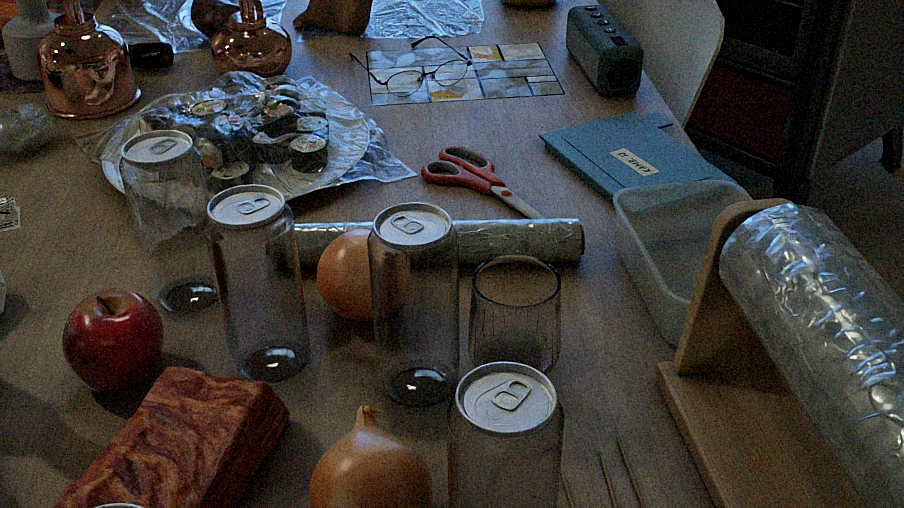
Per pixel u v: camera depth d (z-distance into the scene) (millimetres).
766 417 668
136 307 706
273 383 734
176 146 746
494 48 1304
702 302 664
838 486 614
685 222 925
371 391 725
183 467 603
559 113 1132
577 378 736
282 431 690
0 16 1334
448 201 962
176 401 645
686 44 1367
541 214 940
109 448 613
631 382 732
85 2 1473
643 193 949
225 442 615
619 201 939
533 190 979
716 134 2275
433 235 636
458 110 1140
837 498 606
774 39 2186
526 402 499
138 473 599
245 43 1167
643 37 1515
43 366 752
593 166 998
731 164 2559
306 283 844
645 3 1513
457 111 1138
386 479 557
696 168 991
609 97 1169
